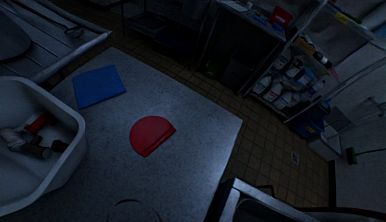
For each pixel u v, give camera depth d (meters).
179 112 0.406
